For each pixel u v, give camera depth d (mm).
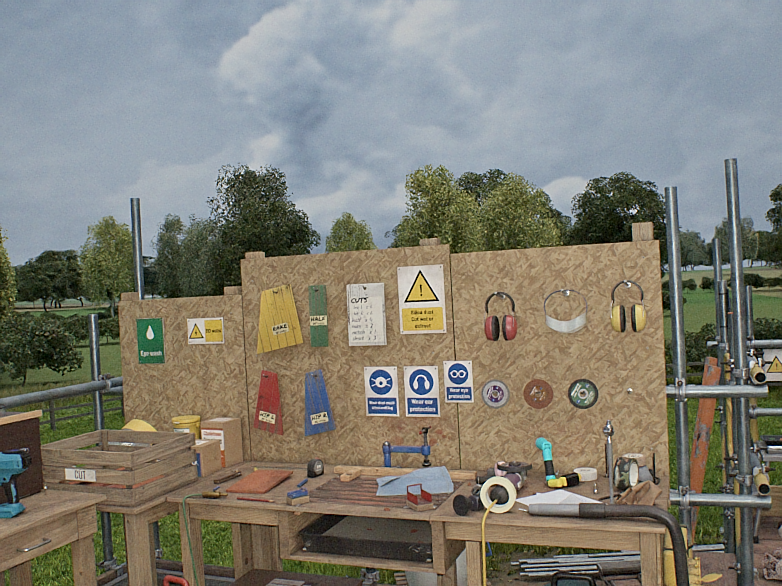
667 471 2789
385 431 3203
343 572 10690
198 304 3535
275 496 2812
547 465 2812
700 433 3585
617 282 2841
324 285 3251
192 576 2874
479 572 2455
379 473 3054
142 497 2789
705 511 12354
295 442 3363
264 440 3422
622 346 2840
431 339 3118
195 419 3443
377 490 2813
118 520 13696
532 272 2959
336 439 3288
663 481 2716
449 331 3089
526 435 2983
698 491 3593
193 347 3551
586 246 2880
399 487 2830
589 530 2326
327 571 10780
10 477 2500
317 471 3082
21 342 44662
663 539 2503
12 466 2484
